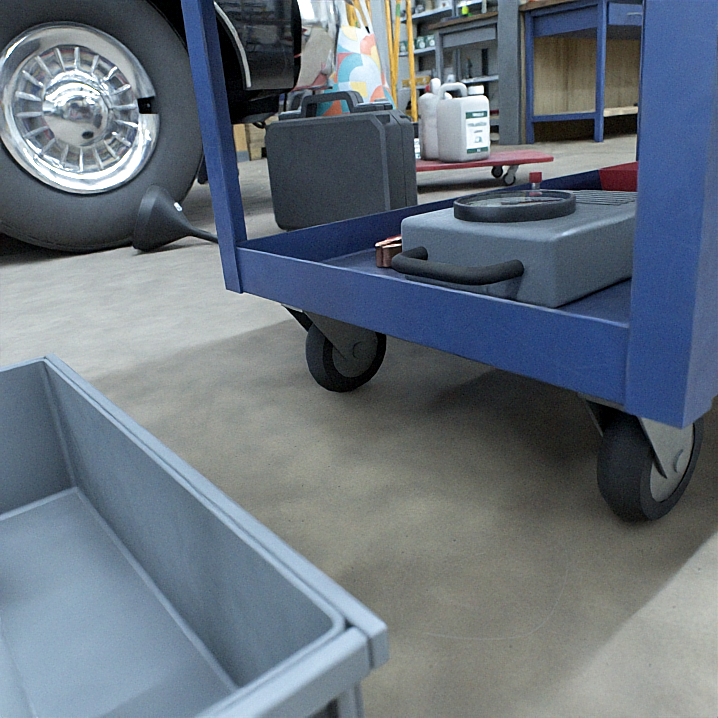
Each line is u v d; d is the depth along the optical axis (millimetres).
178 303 1089
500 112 4517
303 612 227
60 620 379
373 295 453
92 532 464
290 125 1512
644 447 382
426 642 348
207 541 291
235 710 177
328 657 192
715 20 236
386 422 604
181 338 903
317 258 683
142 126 1650
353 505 479
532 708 303
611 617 353
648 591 369
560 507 454
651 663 321
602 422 402
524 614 361
